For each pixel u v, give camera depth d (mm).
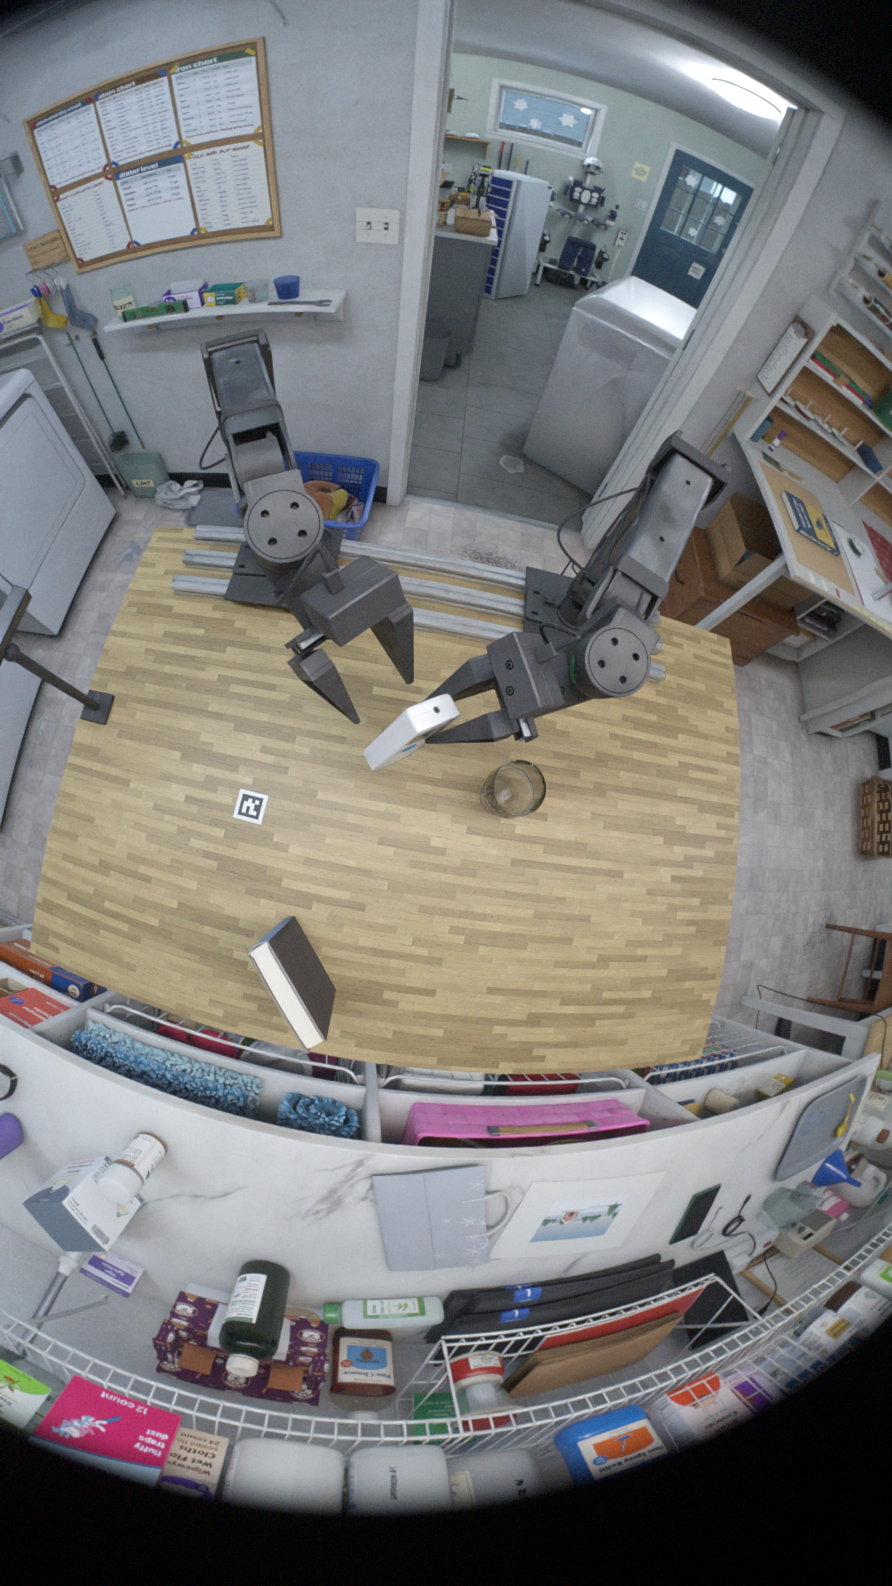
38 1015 595
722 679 813
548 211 2210
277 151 482
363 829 728
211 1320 236
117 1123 427
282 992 465
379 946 675
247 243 773
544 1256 348
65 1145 401
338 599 330
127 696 787
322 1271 350
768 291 495
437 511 1850
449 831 728
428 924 685
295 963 528
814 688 1560
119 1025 679
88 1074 449
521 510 1867
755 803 1498
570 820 732
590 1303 241
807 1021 869
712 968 644
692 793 744
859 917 1307
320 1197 406
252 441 406
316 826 728
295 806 737
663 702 795
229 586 810
